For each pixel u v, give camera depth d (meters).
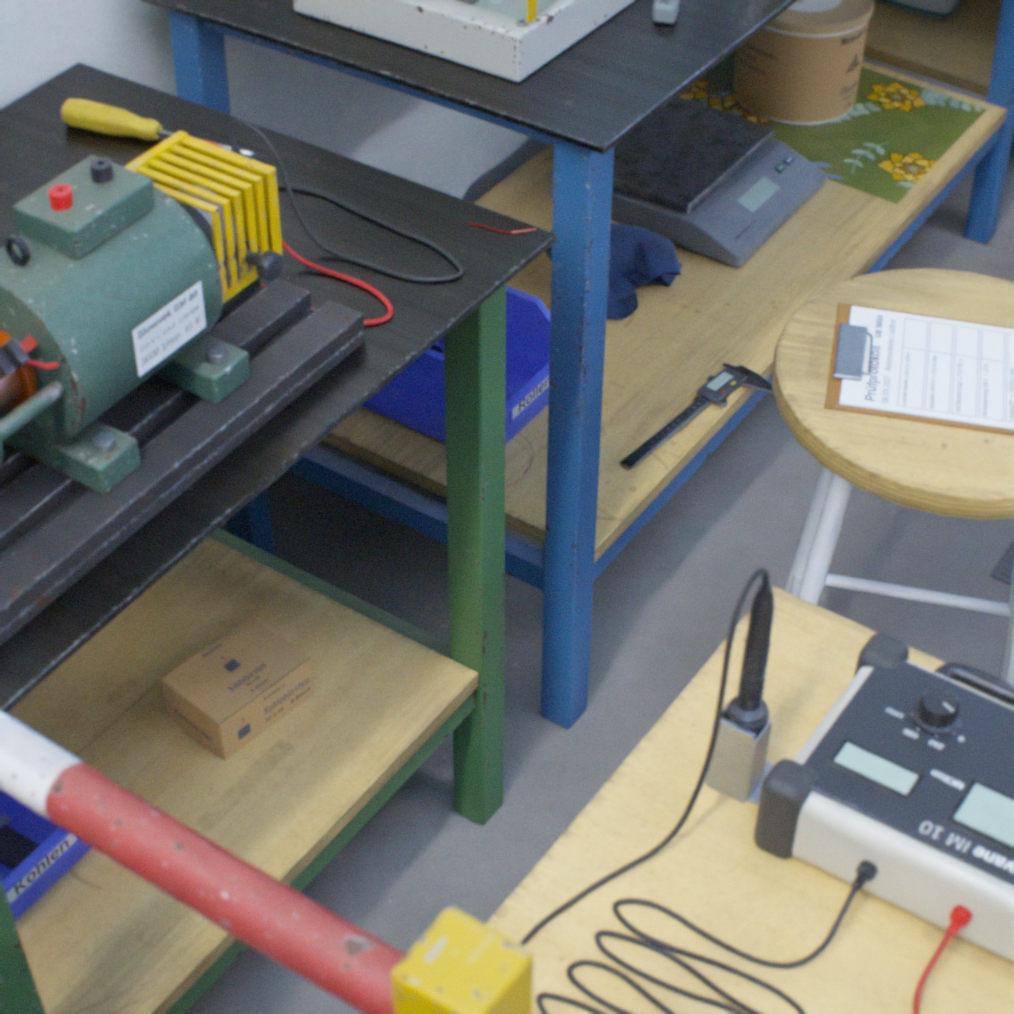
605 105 1.652
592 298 1.768
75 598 1.266
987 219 2.871
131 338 1.271
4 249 1.267
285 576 1.997
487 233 1.589
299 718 1.849
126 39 1.897
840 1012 1.014
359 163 1.672
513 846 2.044
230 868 0.777
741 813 1.120
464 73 1.693
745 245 2.406
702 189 2.423
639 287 2.383
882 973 1.033
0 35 1.741
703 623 2.295
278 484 2.481
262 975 1.915
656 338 2.305
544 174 2.580
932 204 2.601
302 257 1.563
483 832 2.058
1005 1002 1.016
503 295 1.617
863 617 2.302
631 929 1.054
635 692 2.212
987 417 1.640
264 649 1.843
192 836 0.791
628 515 2.070
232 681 1.811
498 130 2.615
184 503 1.338
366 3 1.726
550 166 2.595
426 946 0.707
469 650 1.884
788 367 1.698
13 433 1.325
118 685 1.879
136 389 1.389
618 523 2.059
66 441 1.306
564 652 2.086
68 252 1.247
